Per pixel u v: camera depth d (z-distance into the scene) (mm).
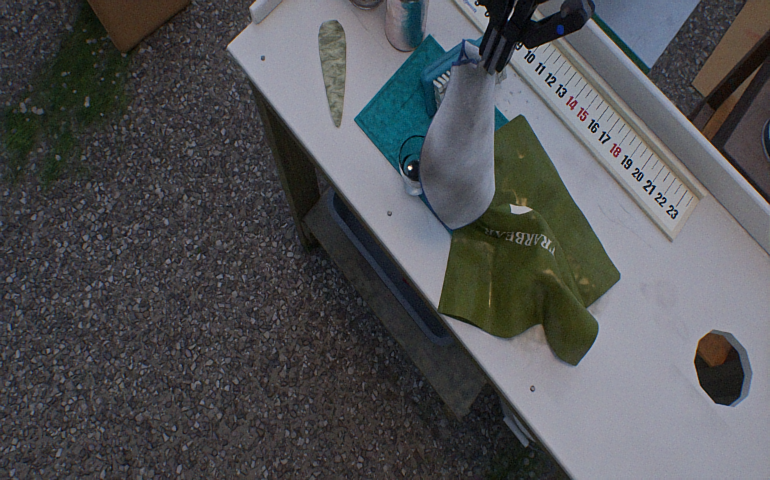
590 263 841
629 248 867
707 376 1162
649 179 891
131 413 1602
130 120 1833
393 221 851
